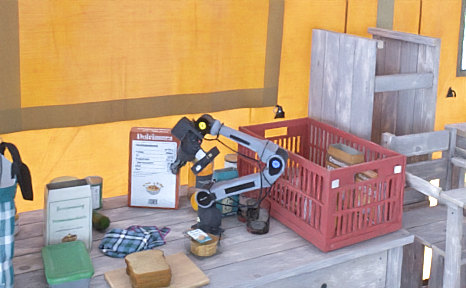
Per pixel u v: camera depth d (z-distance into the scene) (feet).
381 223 6.250
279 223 6.450
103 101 6.936
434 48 7.714
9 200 4.506
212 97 7.654
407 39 8.035
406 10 9.294
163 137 6.615
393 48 8.410
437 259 7.756
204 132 6.074
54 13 6.565
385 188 6.381
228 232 6.190
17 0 6.358
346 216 5.970
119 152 7.155
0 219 4.471
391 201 6.281
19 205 6.632
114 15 6.910
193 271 5.283
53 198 5.445
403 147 7.105
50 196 5.432
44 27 6.527
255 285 5.310
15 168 4.877
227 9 7.650
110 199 6.913
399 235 6.263
